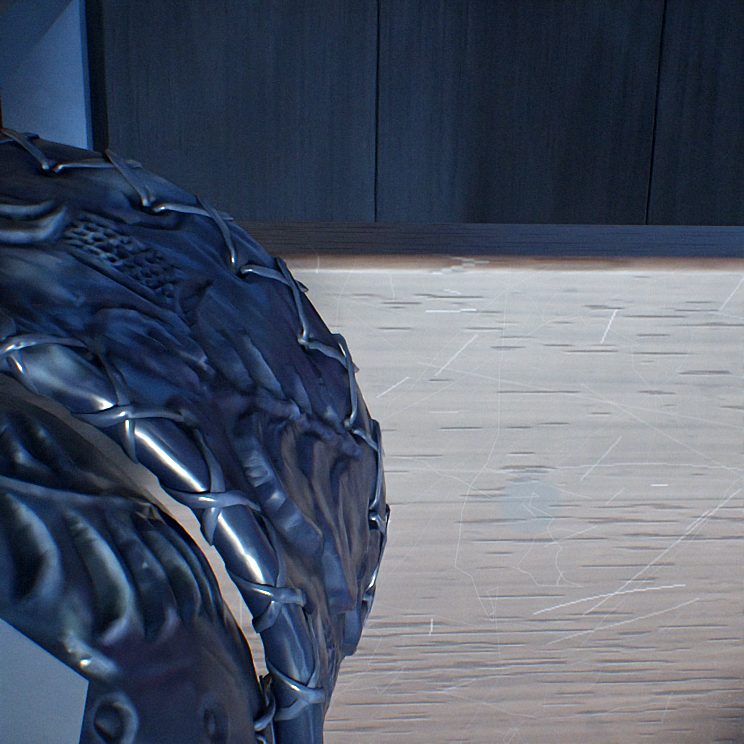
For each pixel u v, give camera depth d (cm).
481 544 30.5
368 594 20.1
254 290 18.0
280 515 16.2
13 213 16.7
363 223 29.9
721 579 31.4
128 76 98.7
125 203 17.7
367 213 103.9
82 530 13.4
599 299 28.8
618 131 103.7
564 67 101.6
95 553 13.3
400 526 30.1
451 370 29.0
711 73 102.9
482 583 30.8
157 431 14.7
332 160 102.3
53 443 14.0
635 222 106.3
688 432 30.0
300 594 15.6
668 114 103.6
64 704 11.3
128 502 14.3
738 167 105.6
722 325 29.3
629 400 29.6
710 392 29.8
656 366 29.4
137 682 13.0
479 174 103.8
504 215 105.1
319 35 99.1
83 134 97.0
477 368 29.0
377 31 99.4
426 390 29.1
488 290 28.5
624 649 31.8
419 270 28.2
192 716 13.4
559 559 30.8
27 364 14.4
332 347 18.8
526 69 101.4
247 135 101.0
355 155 102.3
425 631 31.1
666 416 29.9
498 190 104.3
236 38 98.5
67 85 95.7
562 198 105.0
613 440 29.9
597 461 30.1
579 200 105.2
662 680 32.2
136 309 16.2
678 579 31.3
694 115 103.8
